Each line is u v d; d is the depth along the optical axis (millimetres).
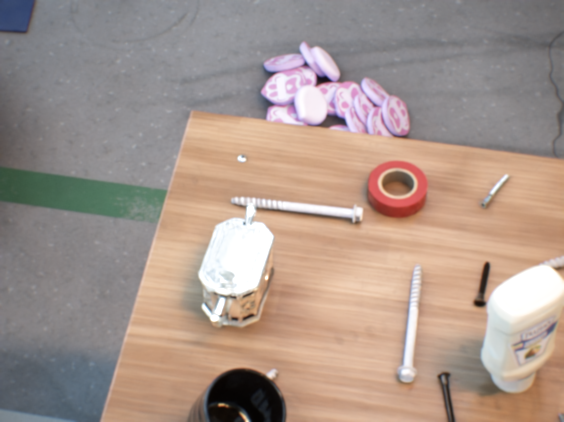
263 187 1628
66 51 2938
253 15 2990
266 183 1631
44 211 2700
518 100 2845
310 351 1501
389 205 1586
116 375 1487
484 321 1519
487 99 2847
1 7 3005
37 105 2854
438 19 2977
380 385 1476
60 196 2720
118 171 2754
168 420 1455
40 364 2506
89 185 2734
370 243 1580
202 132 1676
